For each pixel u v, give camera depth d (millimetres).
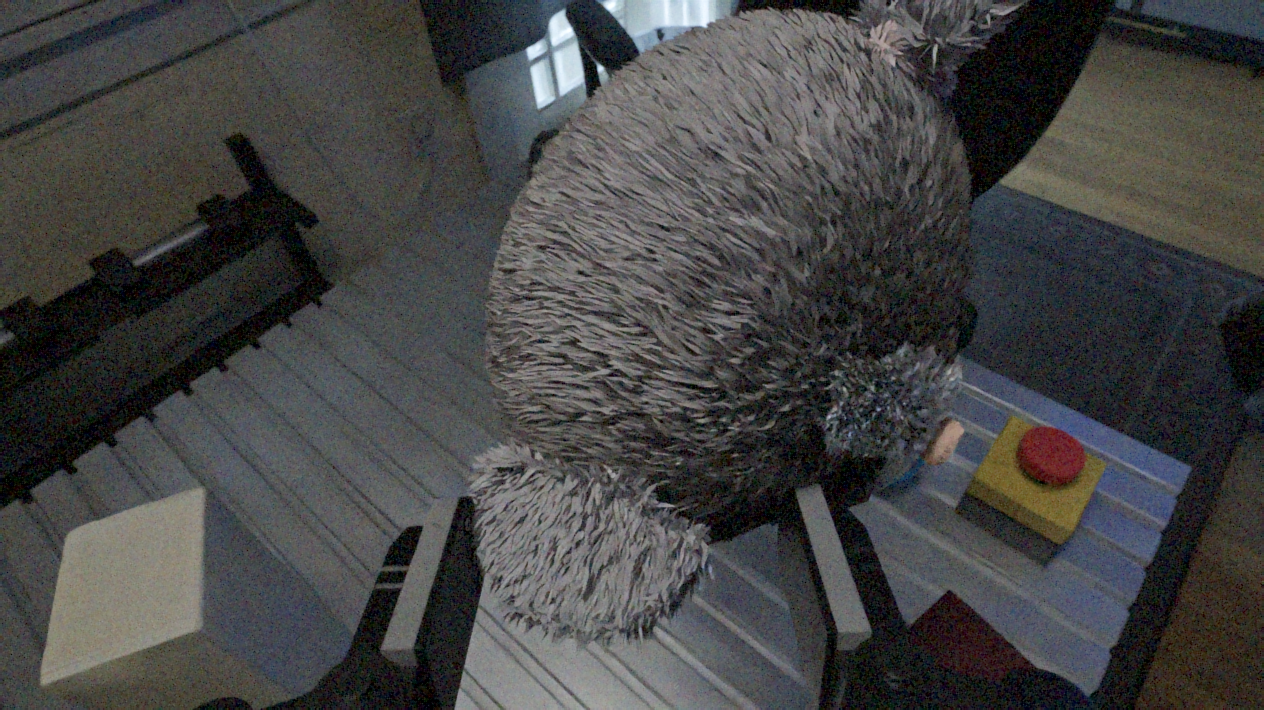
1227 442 1370
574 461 129
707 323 112
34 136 1041
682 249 114
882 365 129
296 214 1203
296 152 1357
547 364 128
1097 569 512
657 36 1871
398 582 126
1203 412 1417
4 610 548
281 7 1202
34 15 942
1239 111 2071
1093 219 1805
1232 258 1692
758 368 114
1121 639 1152
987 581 512
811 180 115
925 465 576
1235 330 1089
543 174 138
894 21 125
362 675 103
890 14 126
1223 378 1467
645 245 114
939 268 129
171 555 337
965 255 147
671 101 122
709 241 113
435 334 708
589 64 1166
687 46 134
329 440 632
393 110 1475
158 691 335
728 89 122
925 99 124
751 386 118
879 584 121
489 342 149
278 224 1166
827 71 121
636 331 115
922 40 118
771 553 537
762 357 117
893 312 123
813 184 116
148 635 312
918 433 160
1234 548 1242
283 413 655
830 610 112
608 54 967
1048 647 481
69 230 1130
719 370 114
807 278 116
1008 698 97
